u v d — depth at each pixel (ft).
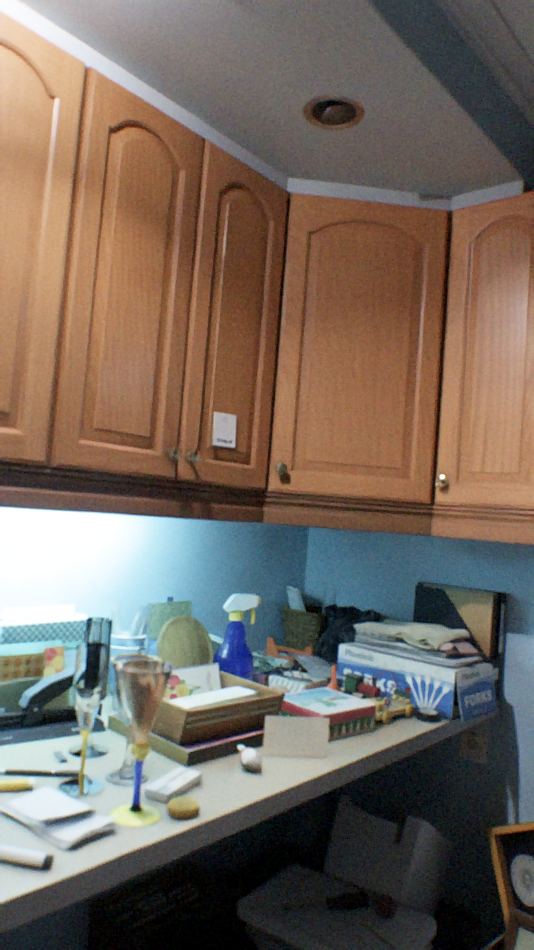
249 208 5.258
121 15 3.886
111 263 4.304
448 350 5.627
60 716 4.498
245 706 4.465
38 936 5.231
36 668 4.526
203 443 4.982
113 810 3.361
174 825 3.264
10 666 4.393
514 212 5.353
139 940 5.110
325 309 5.605
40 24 3.929
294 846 7.484
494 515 5.295
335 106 4.623
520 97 5.177
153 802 3.501
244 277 5.237
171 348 4.697
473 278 5.564
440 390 5.722
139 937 5.266
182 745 4.165
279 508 5.562
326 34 3.924
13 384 3.838
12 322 3.810
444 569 6.632
